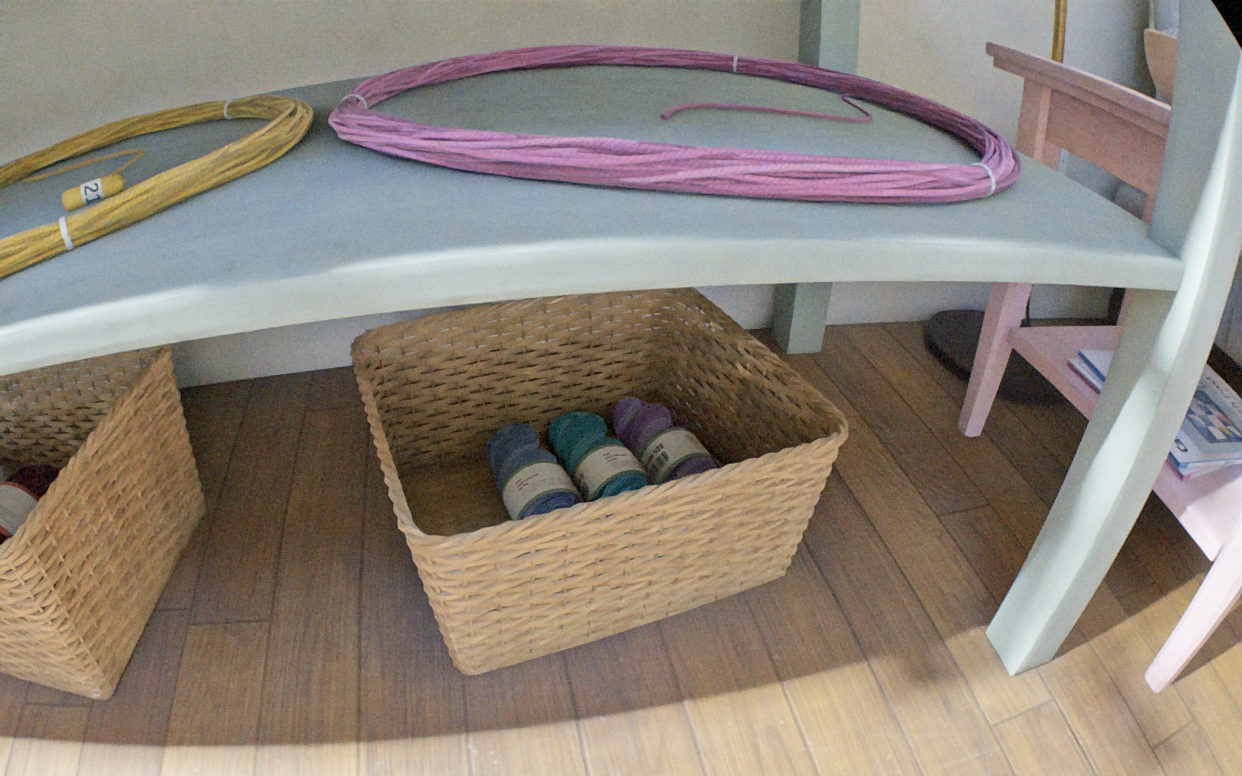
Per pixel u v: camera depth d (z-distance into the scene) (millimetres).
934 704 498
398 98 545
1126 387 363
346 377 923
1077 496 424
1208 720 408
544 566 486
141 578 582
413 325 672
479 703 535
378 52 722
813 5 671
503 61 631
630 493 469
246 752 494
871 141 422
